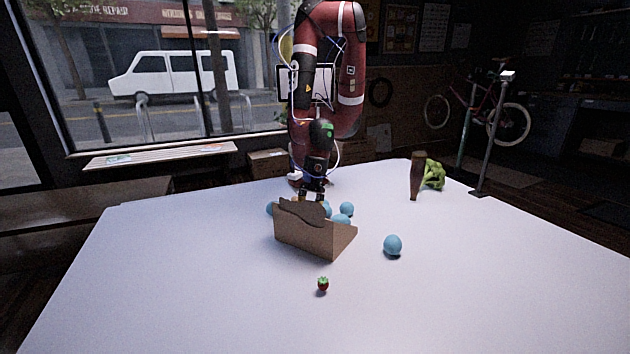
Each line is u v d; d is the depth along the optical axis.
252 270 0.828
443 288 0.752
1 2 2.245
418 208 1.159
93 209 1.809
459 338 0.617
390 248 0.854
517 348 0.595
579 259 0.853
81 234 2.037
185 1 2.794
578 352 0.586
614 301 0.707
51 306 0.718
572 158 3.839
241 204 1.215
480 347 0.598
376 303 0.709
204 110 3.227
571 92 3.513
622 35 3.428
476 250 0.899
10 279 1.853
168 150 3.037
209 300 0.726
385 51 3.788
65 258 1.789
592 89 3.393
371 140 3.749
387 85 3.945
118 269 0.842
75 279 0.807
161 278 0.804
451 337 0.620
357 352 0.591
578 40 3.804
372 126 4.105
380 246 0.925
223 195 1.301
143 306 0.712
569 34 3.898
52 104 2.666
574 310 0.683
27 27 2.423
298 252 0.903
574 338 0.615
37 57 2.510
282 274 0.810
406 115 4.346
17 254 1.835
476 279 0.781
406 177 1.467
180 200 1.260
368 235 0.985
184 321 0.669
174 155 2.862
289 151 3.600
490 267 0.825
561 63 4.034
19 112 2.575
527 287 0.752
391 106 4.166
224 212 1.152
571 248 0.903
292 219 0.887
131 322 0.669
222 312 0.691
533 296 0.724
